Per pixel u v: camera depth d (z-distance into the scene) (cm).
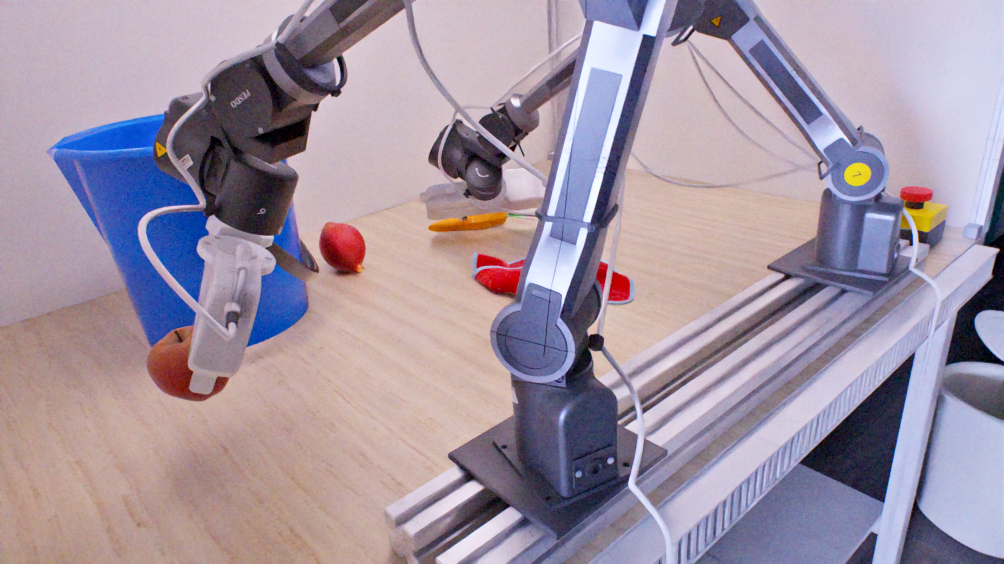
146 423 71.1
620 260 100.9
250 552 53.2
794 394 67.3
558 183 42.0
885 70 102.7
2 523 58.7
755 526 122.6
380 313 90.9
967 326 224.0
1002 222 271.8
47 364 85.1
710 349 69.9
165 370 55.7
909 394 111.5
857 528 120.4
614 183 41.7
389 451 63.5
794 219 110.8
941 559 140.3
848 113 108.8
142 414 72.8
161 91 102.3
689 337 71.2
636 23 36.3
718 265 96.4
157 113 102.7
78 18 93.1
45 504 60.5
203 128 51.9
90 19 94.0
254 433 67.9
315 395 73.4
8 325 97.1
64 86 94.1
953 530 143.9
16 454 67.9
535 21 146.6
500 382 72.8
